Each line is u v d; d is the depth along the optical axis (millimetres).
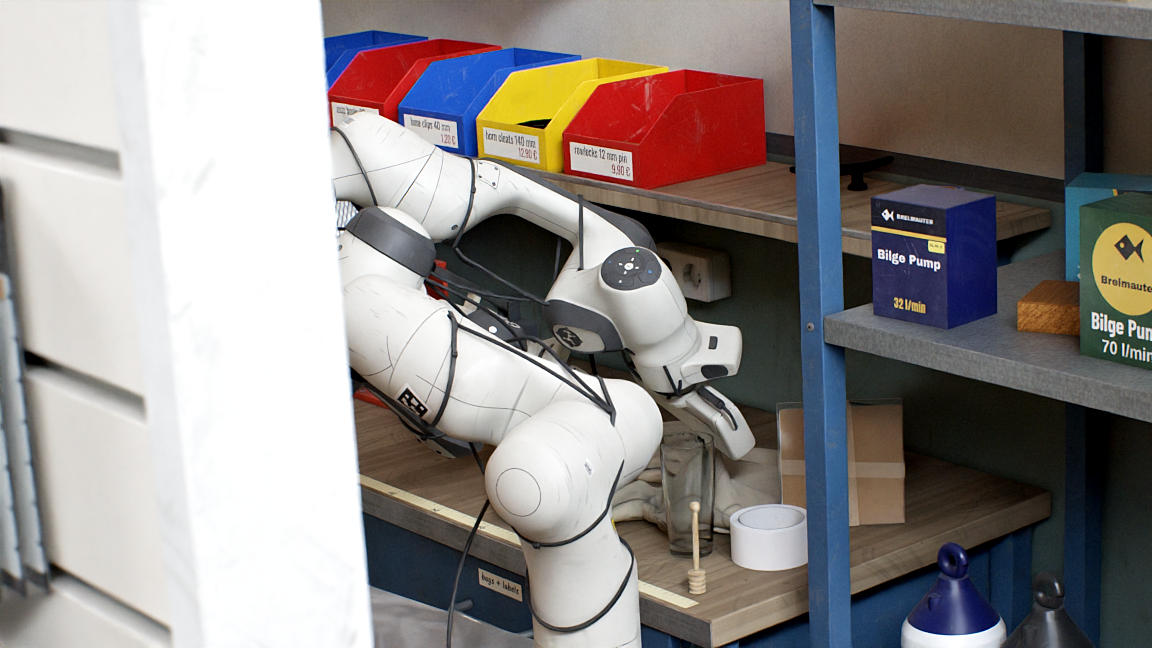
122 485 987
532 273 3846
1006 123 2997
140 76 894
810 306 2613
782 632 2873
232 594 959
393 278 2510
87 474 1012
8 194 1015
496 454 2307
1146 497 2951
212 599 953
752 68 3340
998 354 2423
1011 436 3109
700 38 3410
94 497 1011
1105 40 2843
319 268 958
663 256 3512
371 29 4053
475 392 2381
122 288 947
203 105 909
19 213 1010
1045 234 2988
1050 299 2497
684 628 2743
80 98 942
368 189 2814
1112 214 2334
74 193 964
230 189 924
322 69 942
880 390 3283
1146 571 2976
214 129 914
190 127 907
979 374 2439
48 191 983
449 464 3303
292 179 942
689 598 2775
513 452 2292
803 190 2581
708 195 3144
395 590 3232
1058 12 2252
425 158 2818
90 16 921
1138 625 3005
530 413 2421
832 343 2600
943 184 3106
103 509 1007
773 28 3289
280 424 959
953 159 3082
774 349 3434
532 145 3350
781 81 3300
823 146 2557
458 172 2835
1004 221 2915
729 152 3278
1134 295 2336
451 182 2823
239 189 927
